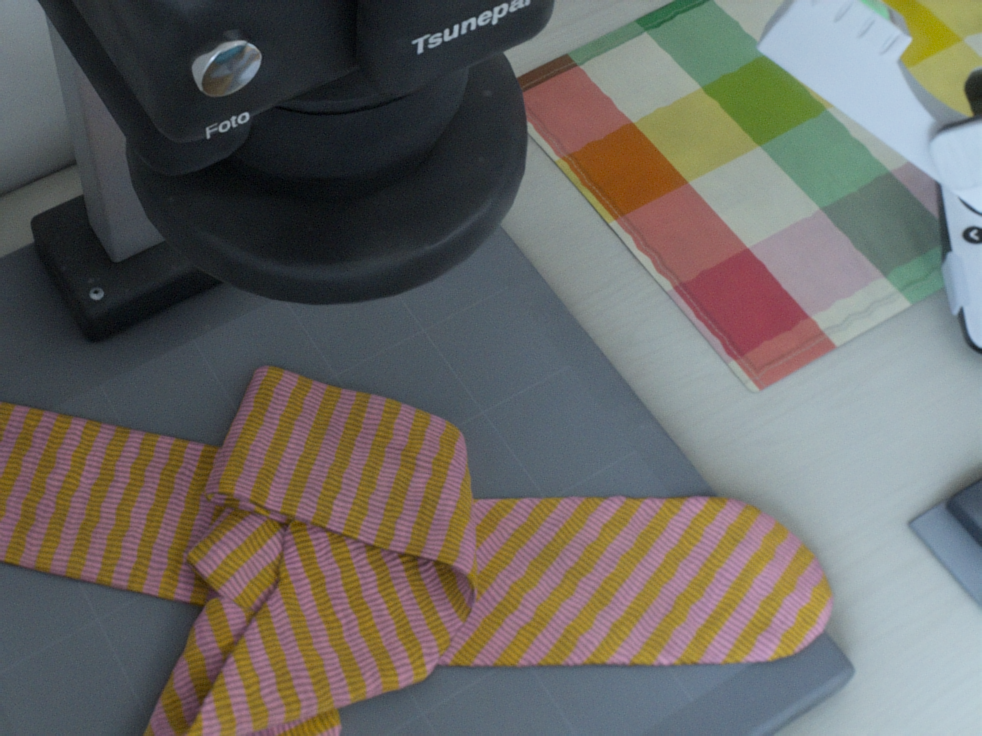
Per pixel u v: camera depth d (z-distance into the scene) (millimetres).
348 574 657
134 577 669
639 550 673
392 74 323
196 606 664
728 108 858
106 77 348
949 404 744
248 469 679
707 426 738
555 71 876
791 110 856
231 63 307
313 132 377
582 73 875
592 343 743
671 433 736
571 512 684
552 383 729
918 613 681
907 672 665
